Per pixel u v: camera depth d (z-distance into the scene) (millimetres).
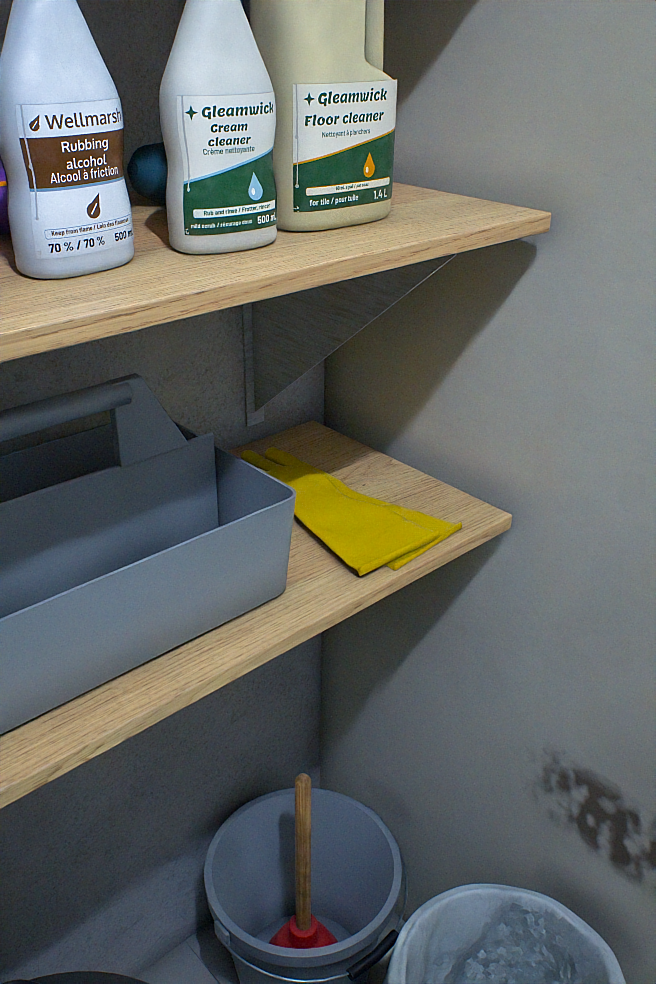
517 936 1156
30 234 592
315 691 1450
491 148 883
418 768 1320
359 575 881
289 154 711
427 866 1386
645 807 1006
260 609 829
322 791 1410
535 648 1058
